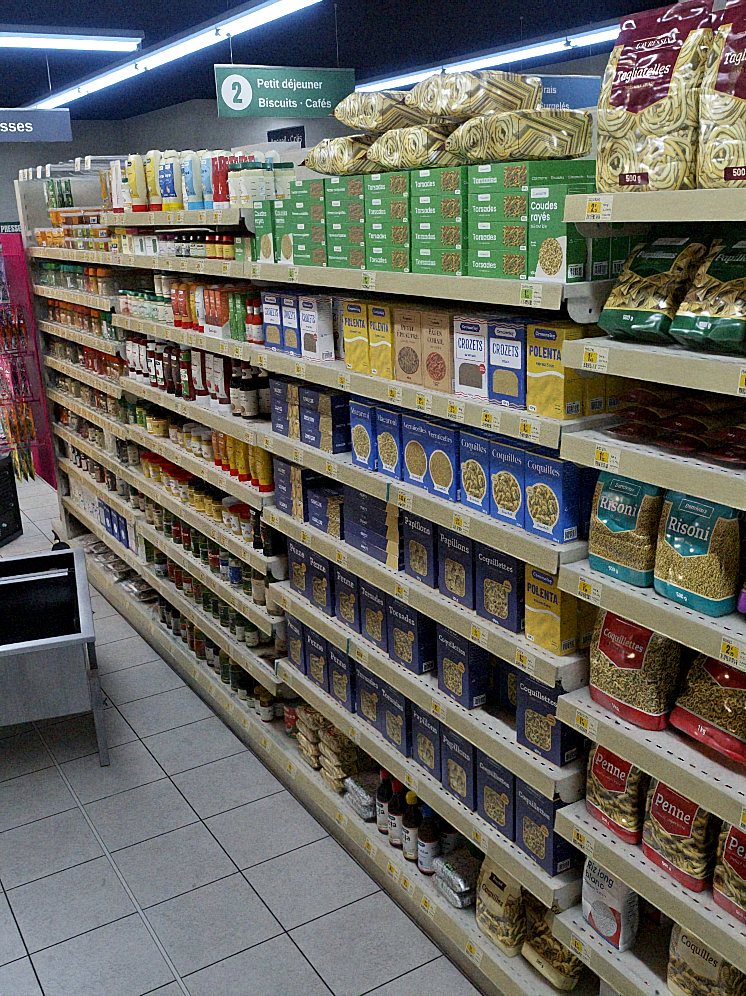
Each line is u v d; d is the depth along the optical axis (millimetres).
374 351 2332
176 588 4010
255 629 3421
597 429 1789
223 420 3136
